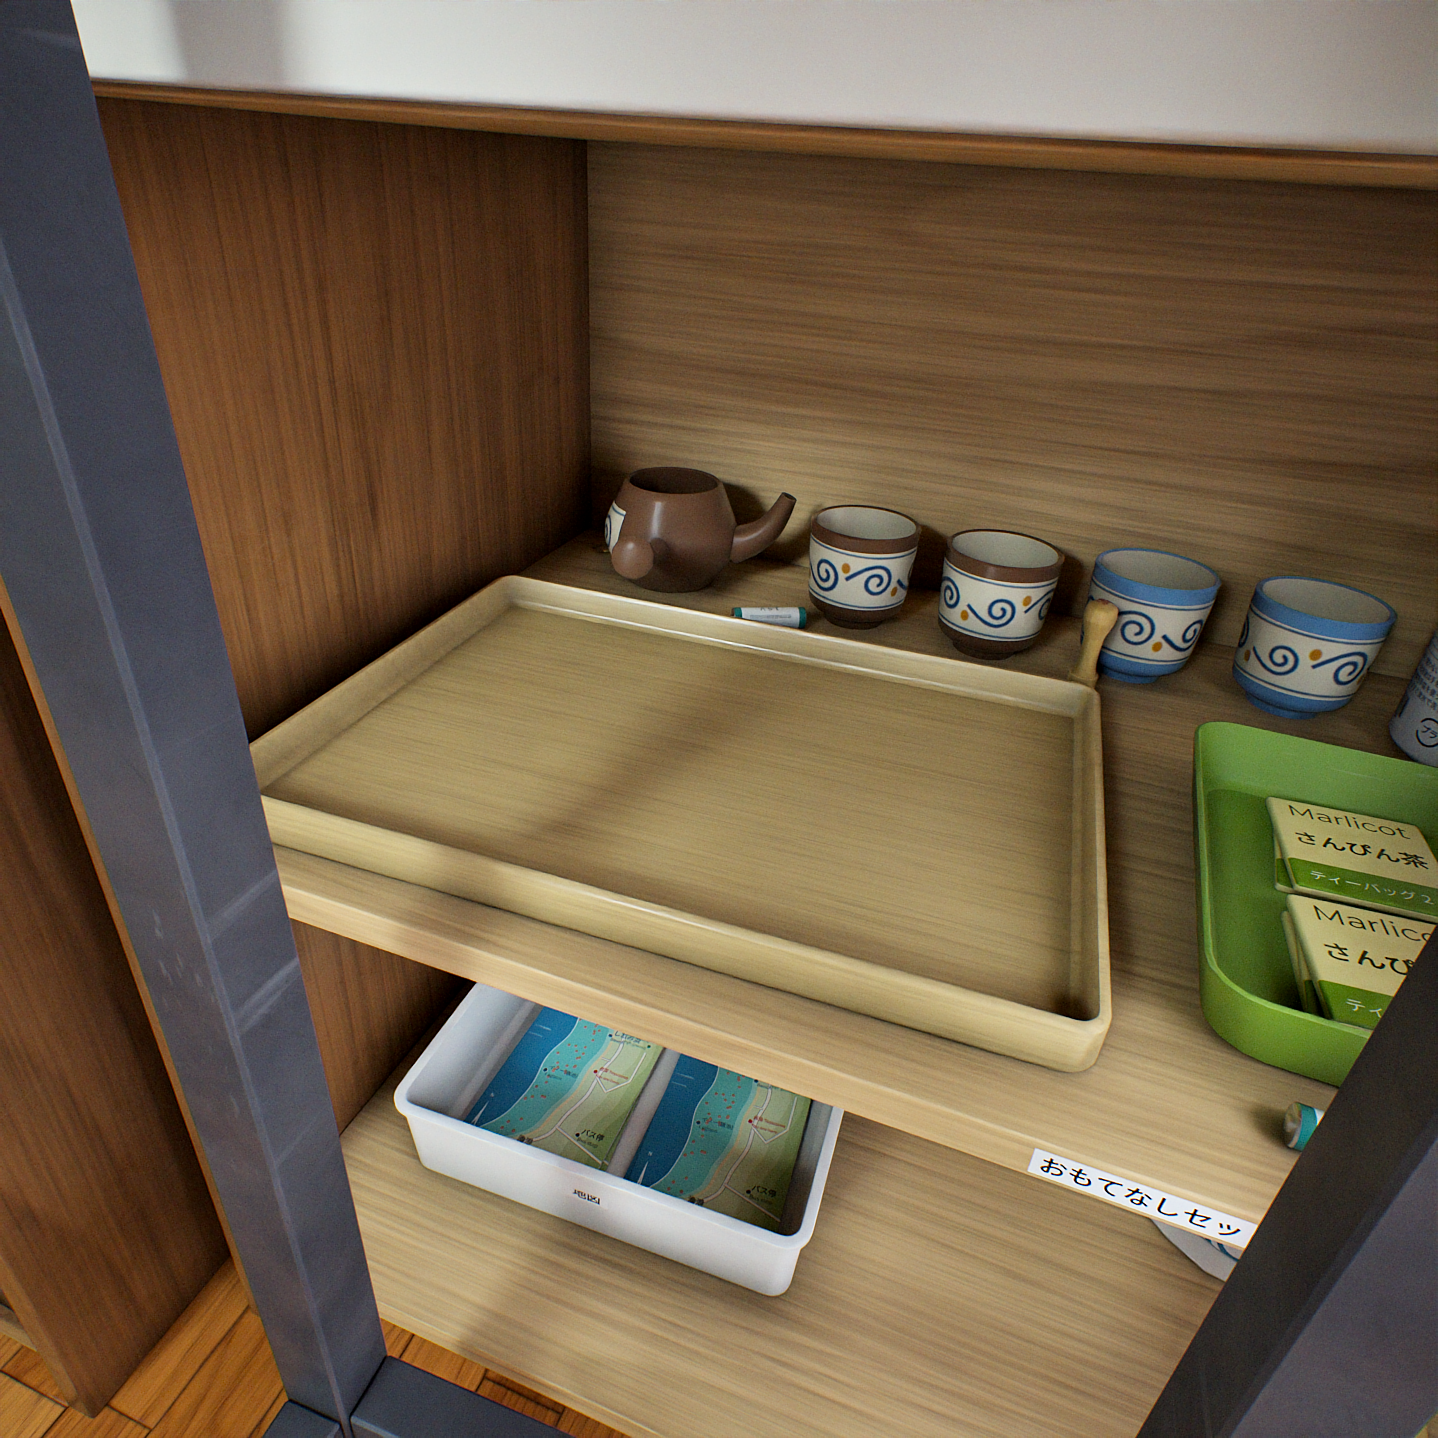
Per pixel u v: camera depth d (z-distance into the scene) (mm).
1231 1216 293
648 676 555
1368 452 574
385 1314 554
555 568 703
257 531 454
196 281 394
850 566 603
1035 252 586
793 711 529
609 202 662
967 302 612
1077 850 433
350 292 475
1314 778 477
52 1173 499
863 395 661
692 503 637
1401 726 536
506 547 668
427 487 569
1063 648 633
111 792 241
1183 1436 240
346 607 525
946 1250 595
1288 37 151
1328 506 594
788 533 729
